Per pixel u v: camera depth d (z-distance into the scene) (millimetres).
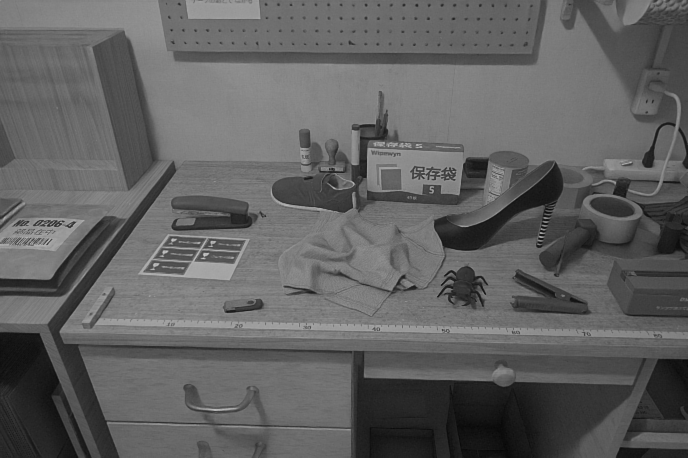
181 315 781
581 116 1170
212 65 1139
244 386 821
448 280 853
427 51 1081
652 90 1110
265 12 1052
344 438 880
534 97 1151
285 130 1212
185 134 1226
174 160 1262
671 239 897
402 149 1016
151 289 834
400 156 1024
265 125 1207
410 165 1031
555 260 846
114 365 807
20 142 1222
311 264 839
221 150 1244
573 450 1051
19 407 977
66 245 852
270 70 1140
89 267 885
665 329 754
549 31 1078
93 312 769
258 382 816
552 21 1068
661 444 909
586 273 869
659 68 1100
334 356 780
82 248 895
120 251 926
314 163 1241
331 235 920
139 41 1117
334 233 921
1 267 803
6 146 1214
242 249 929
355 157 1105
